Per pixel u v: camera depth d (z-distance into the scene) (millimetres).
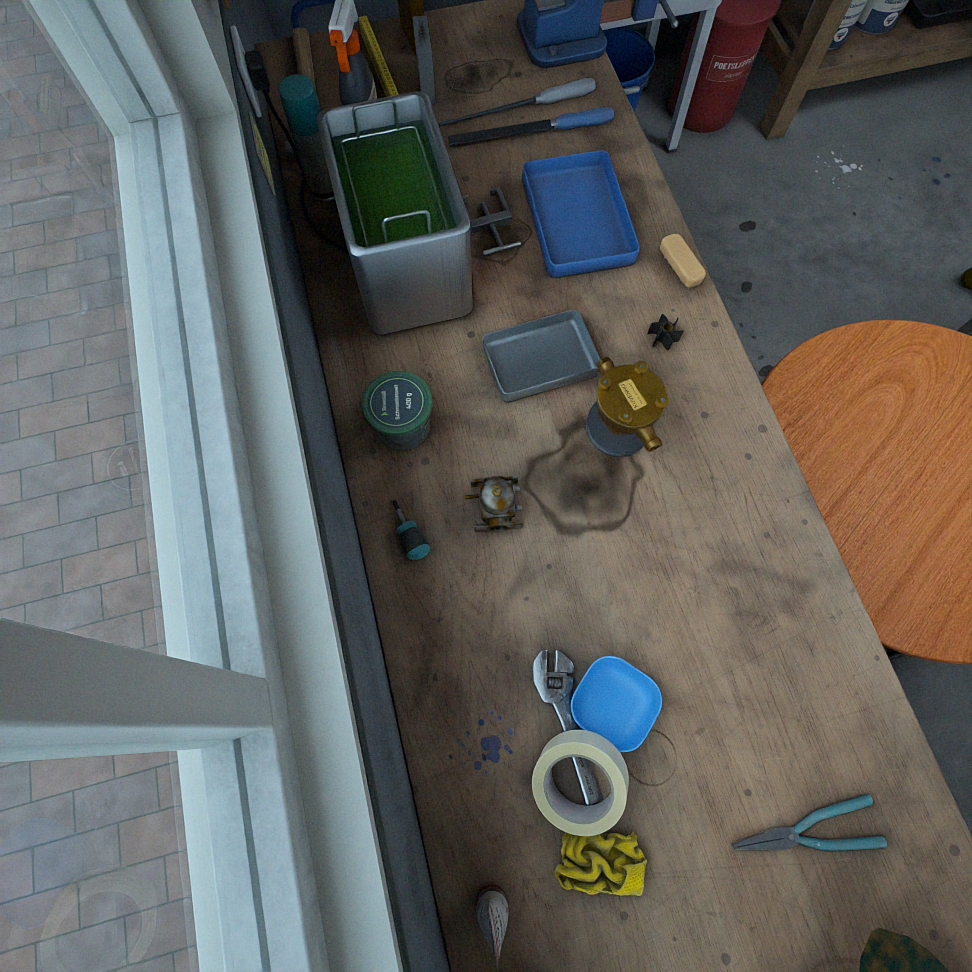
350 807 546
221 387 624
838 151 2356
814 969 760
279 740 525
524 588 911
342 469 965
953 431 1485
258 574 584
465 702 860
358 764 557
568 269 1069
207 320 649
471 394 1014
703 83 2217
